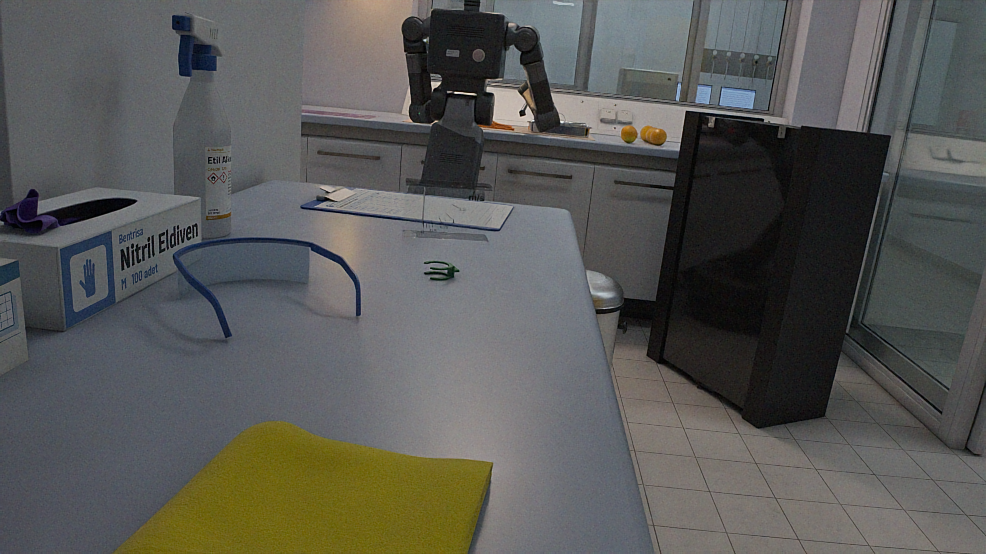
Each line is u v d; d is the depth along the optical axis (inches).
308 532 12.56
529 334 24.86
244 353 20.90
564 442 17.51
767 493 80.39
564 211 50.09
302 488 13.85
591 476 16.06
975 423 93.87
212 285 26.78
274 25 50.97
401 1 143.49
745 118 109.97
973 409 93.48
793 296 91.76
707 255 106.06
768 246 94.68
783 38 146.81
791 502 78.88
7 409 16.23
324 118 124.21
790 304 91.96
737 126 99.33
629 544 13.71
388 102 149.23
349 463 14.80
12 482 13.52
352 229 38.30
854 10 138.07
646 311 139.58
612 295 78.81
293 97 56.90
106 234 22.76
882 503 80.01
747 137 97.62
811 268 91.66
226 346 21.27
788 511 77.03
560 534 13.84
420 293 28.30
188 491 12.91
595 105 147.16
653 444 89.74
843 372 120.82
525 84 118.58
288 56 54.64
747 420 98.43
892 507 79.31
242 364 20.13
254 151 50.06
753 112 150.81
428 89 110.10
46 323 21.03
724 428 95.89
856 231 93.32
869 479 85.27
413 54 106.96
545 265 34.58
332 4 144.49
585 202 126.65
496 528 13.84
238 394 18.31
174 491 13.91
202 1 39.62
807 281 92.06
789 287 90.95
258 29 48.15
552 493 15.24
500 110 145.64
